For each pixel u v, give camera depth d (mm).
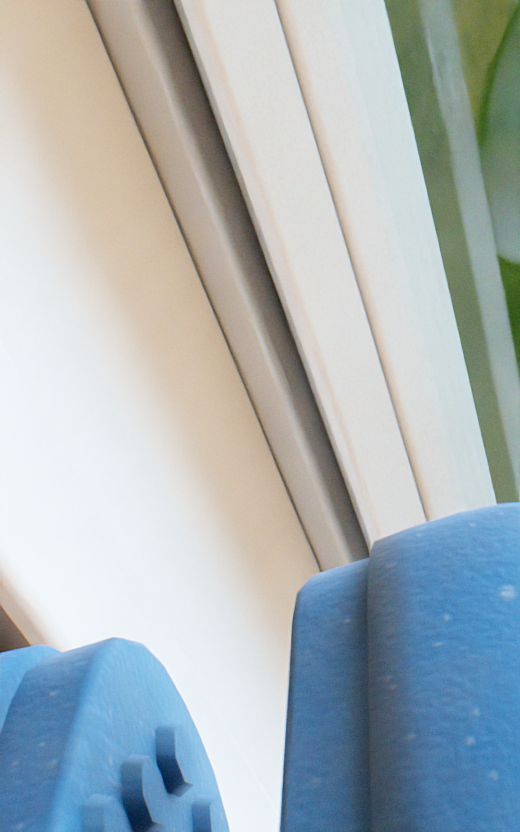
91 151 348
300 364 430
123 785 56
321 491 467
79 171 346
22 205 334
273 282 404
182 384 409
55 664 58
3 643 633
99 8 332
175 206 381
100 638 413
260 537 472
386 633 53
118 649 60
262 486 463
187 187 370
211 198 369
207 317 409
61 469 375
